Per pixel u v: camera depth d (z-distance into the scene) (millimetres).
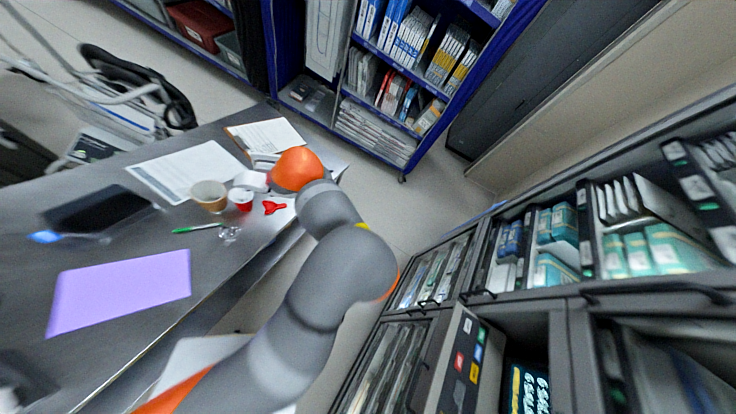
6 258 666
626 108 2119
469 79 1536
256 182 685
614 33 2031
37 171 1326
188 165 923
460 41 1489
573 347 499
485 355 733
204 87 2133
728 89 681
